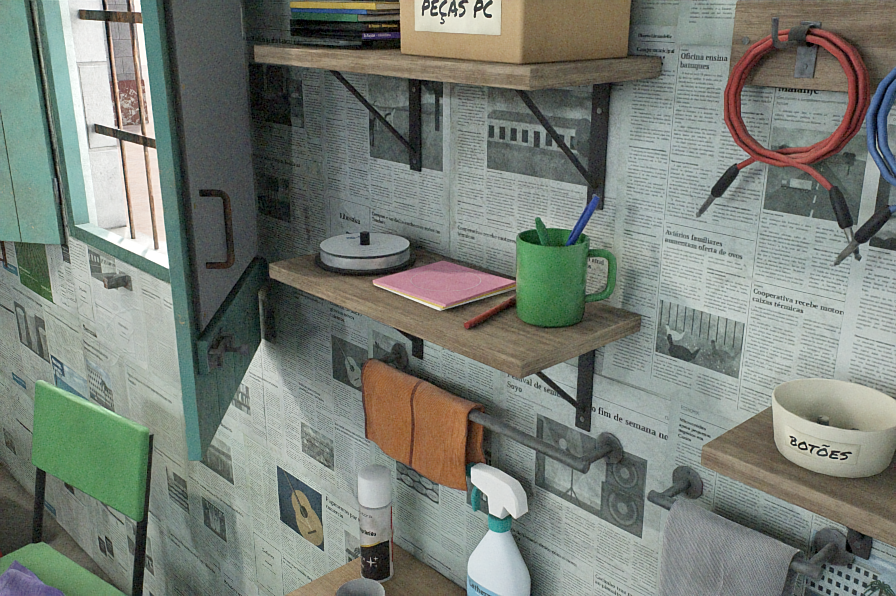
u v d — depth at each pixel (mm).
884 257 800
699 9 876
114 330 2204
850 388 796
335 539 1630
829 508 704
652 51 927
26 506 3033
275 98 1461
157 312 1994
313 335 1533
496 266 1165
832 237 831
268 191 1540
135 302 2074
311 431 1609
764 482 742
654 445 1039
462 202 1186
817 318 859
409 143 1219
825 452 725
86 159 2278
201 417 1232
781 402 792
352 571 1411
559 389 1054
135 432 1795
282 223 1527
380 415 1302
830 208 827
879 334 819
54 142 2222
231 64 1379
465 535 1341
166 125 1091
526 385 1173
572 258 941
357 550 1581
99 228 2231
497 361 905
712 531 918
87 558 2755
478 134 1137
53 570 1976
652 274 987
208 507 2018
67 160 2213
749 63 813
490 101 1110
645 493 1064
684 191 935
